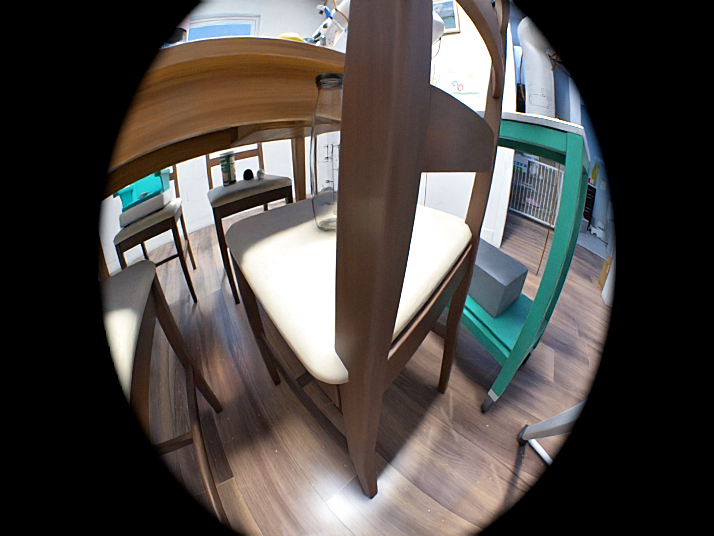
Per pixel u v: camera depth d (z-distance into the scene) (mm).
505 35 187
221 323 782
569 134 183
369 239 93
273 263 249
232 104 232
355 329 123
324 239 295
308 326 169
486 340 470
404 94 63
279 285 215
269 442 417
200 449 209
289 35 254
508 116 311
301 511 273
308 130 595
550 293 280
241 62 202
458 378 586
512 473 266
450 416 479
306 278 217
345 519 267
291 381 384
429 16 54
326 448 427
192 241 1585
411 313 208
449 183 1645
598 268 1039
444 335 504
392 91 63
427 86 70
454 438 419
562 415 157
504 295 475
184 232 1016
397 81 61
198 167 1681
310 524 247
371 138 76
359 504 301
